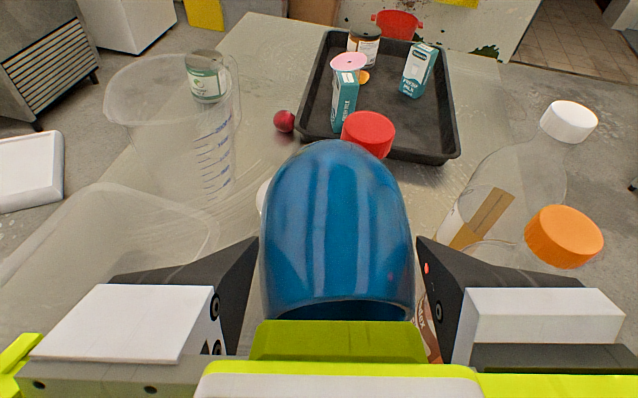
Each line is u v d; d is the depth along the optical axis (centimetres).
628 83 254.2
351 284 13.9
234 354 12.6
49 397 8.1
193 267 12.3
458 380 6.2
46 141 158.6
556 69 258.7
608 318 8.9
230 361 6.7
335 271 14.1
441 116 71.5
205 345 9.9
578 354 8.9
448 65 87.7
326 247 14.6
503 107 77.6
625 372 8.5
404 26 247.7
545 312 9.0
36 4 152.4
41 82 163.8
